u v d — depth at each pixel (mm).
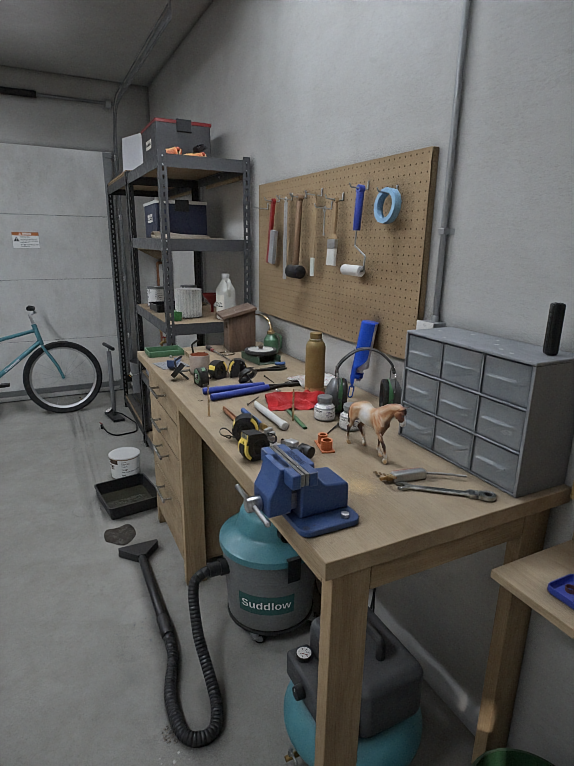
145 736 1481
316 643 1437
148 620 1930
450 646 1551
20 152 3985
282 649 1804
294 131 2077
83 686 1642
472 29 1223
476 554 1407
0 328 4245
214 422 1474
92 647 1799
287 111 2112
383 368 1704
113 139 4255
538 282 1137
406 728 1337
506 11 1134
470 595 1447
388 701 1265
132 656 1763
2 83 3859
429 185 1384
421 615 1666
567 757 1209
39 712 1550
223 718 1540
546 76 1066
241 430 1322
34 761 1405
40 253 4231
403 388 1361
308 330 2161
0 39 3317
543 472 1083
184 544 2080
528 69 1101
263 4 2201
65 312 4438
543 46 1064
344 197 1755
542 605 906
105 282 4521
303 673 1380
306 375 1743
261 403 1652
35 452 3411
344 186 1748
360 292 1732
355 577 937
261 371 2053
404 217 1484
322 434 1333
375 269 1640
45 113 4031
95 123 4203
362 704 1242
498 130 1188
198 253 3381
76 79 4064
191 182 3235
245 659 1758
